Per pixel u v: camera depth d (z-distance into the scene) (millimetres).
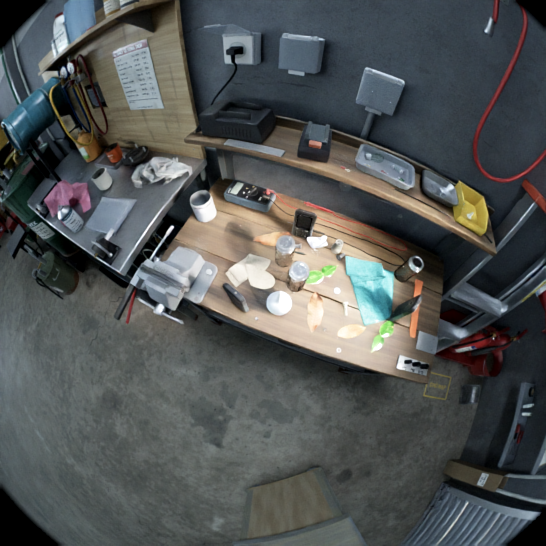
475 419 1042
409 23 192
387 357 566
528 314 752
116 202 677
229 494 867
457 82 262
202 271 632
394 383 1236
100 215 657
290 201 775
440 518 516
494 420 842
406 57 276
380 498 845
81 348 1170
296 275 544
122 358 1195
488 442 758
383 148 496
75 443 805
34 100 322
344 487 914
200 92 538
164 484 834
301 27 293
